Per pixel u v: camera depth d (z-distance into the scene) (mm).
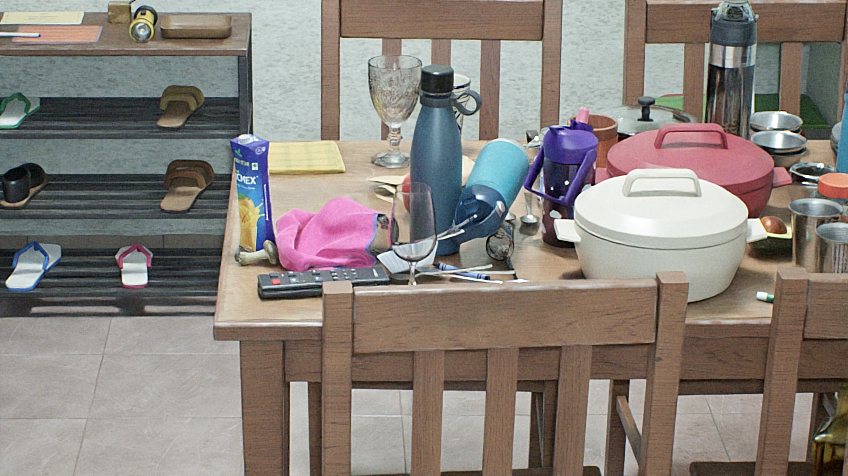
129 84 4666
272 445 2759
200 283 4599
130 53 4325
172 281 4595
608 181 2831
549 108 3604
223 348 4431
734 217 2734
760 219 3040
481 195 2814
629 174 2773
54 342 4449
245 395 2730
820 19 3590
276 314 2686
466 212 2822
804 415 4163
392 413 4146
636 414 4157
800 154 3197
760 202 2970
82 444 4001
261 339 2668
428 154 2828
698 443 4040
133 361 4363
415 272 2828
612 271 2725
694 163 2950
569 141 2862
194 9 4611
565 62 4693
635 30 3562
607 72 4706
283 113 4706
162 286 4750
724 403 4210
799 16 3585
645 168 2950
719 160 2963
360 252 2834
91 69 4650
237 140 2839
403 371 2747
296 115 4709
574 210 2796
